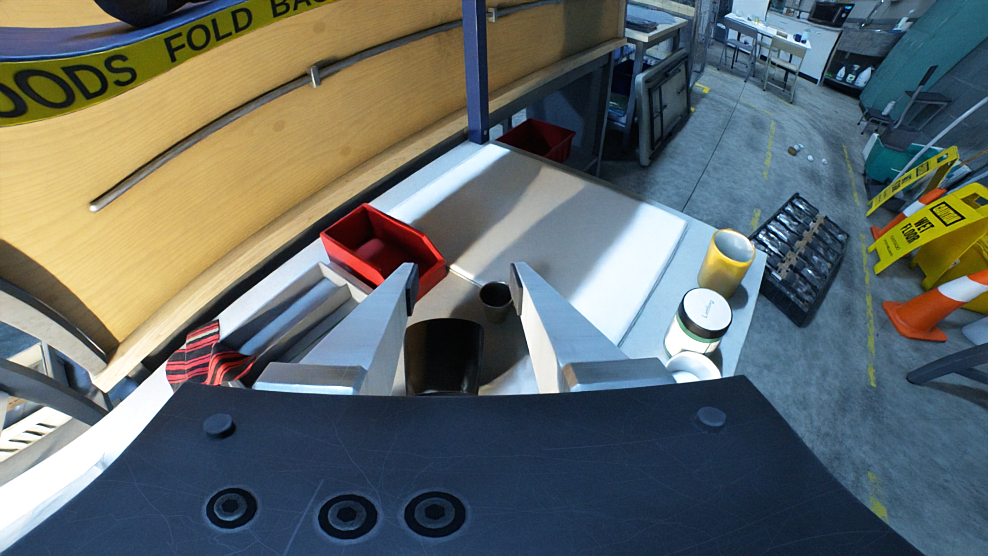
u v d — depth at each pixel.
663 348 0.601
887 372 1.412
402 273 0.181
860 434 1.229
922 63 3.289
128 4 0.188
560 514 0.051
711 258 0.629
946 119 2.881
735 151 2.814
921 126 3.101
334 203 0.918
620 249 0.735
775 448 0.057
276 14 0.219
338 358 0.105
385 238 0.771
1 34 0.209
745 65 4.736
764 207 2.319
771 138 3.051
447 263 0.720
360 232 0.766
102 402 0.701
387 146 1.022
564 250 0.735
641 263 0.709
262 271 0.889
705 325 0.511
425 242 0.689
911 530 1.001
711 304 0.535
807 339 1.608
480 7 0.783
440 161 0.974
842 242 1.871
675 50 2.829
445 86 1.086
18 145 0.393
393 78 0.931
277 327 0.640
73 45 0.163
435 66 1.019
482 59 0.872
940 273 1.667
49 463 0.447
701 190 2.426
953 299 1.408
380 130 0.978
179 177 0.615
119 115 0.468
